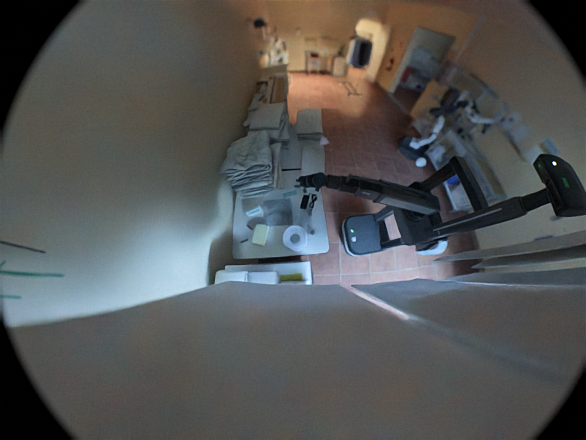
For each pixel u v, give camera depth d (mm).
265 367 90
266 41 1431
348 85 3132
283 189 972
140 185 264
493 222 261
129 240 226
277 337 147
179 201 443
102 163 138
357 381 74
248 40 890
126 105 155
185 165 466
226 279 528
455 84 1132
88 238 115
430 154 1907
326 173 1902
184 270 436
